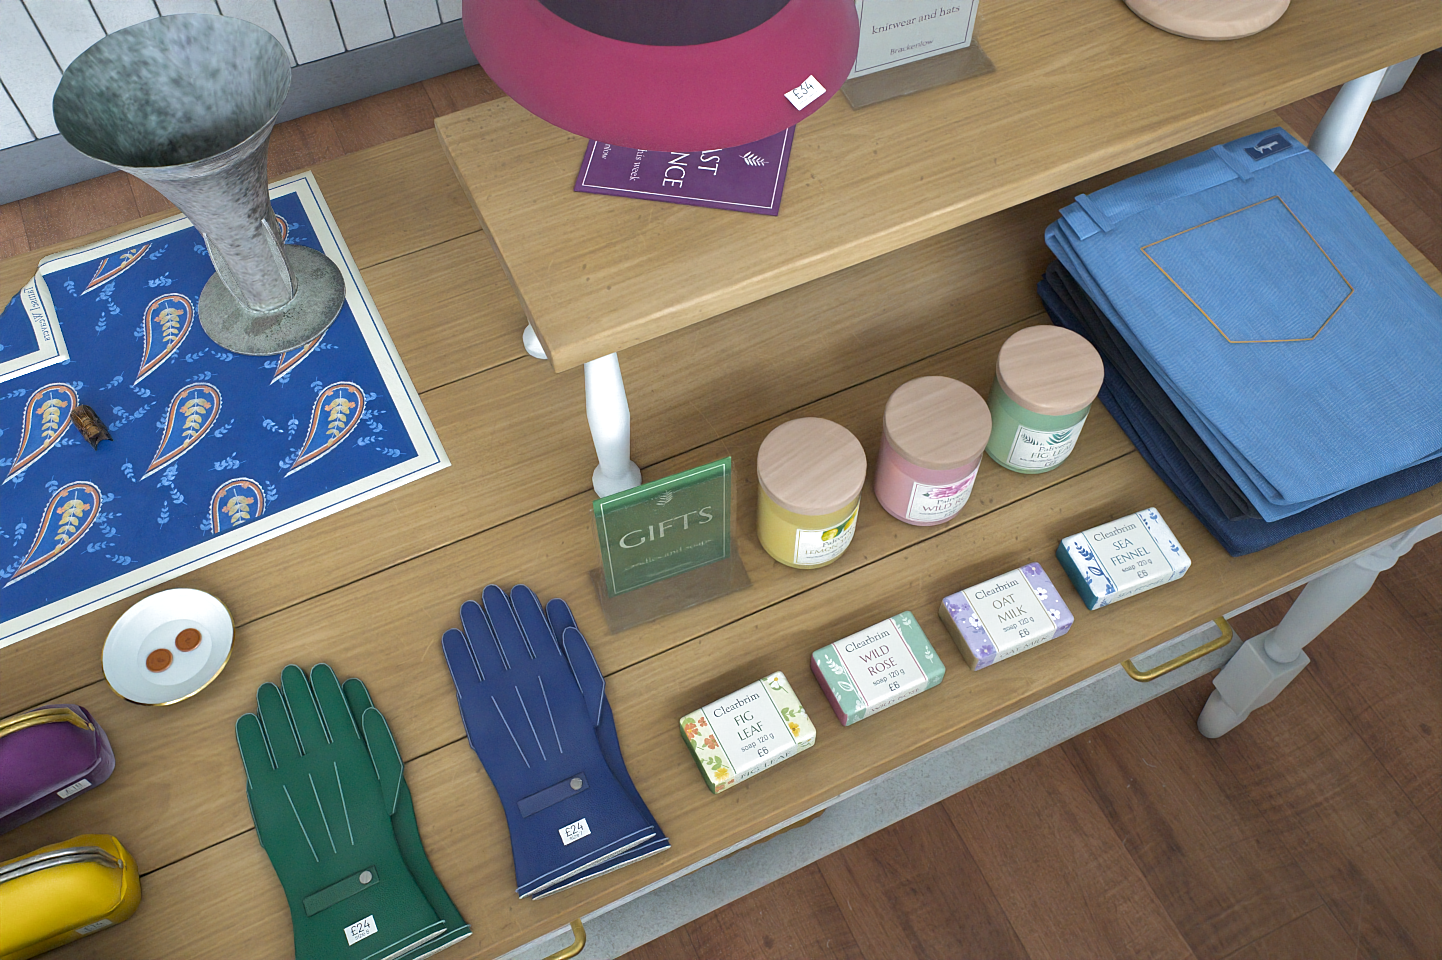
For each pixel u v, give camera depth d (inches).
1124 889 65.18
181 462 42.86
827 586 40.20
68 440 43.36
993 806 67.51
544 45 29.66
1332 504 39.98
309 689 38.07
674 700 38.16
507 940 34.54
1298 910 64.62
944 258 47.61
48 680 38.66
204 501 42.03
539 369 44.91
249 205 41.16
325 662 38.90
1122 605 39.79
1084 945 63.72
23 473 42.66
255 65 40.35
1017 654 38.91
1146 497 41.91
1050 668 38.66
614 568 38.35
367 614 39.77
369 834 35.48
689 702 38.12
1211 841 66.49
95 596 40.16
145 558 40.89
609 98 29.21
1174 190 42.62
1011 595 38.81
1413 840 66.51
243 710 38.09
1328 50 38.93
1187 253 41.16
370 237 48.33
